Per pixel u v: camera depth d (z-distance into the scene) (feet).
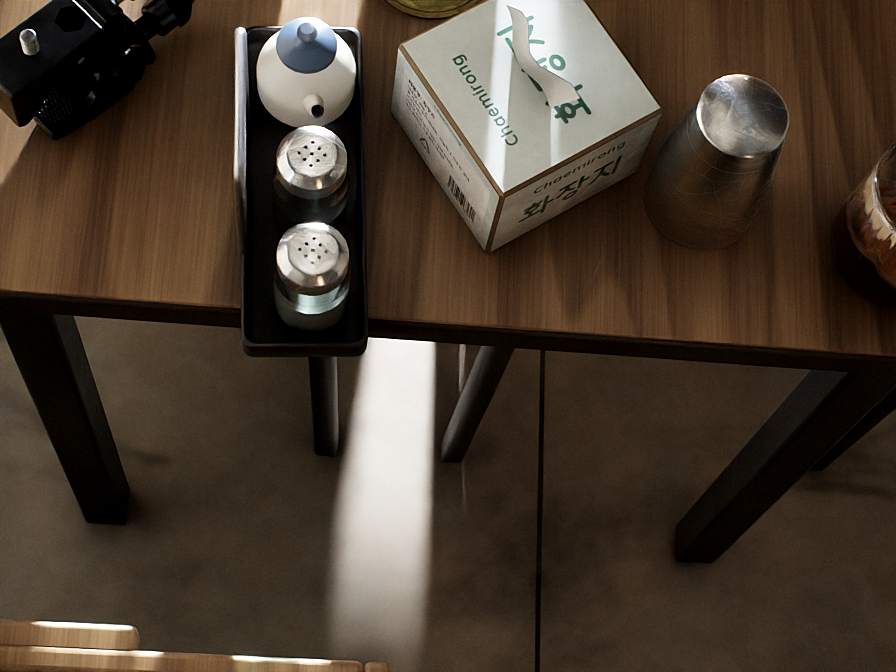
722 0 3.831
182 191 3.563
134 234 3.522
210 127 3.616
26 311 3.537
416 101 3.475
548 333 3.541
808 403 4.353
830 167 3.717
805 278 3.624
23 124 3.382
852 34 3.832
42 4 3.676
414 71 3.398
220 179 3.579
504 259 3.577
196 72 3.656
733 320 3.578
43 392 4.408
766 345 3.567
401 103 3.567
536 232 3.604
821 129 3.746
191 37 3.682
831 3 3.854
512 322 3.532
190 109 3.626
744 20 3.819
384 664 3.183
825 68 3.797
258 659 3.165
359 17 3.735
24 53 3.306
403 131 3.654
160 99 3.627
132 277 3.490
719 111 3.303
